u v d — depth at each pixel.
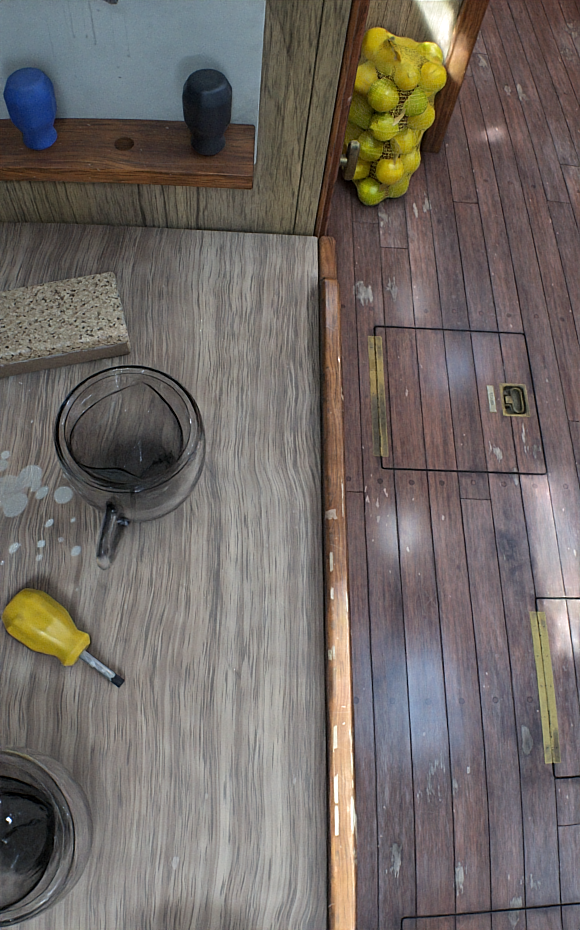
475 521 1.452
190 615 0.461
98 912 0.385
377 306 1.659
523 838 1.206
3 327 0.508
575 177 1.895
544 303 1.699
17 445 0.502
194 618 0.460
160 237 0.588
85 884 0.391
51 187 0.554
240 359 0.545
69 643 0.424
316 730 0.437
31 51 0.424
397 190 1.754
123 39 0.420
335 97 0.475
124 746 0.426
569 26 2.228
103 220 0.590
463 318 1.662
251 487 0.501
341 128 0.531
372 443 1.510
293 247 0.593
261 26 0.413
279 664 0.452
